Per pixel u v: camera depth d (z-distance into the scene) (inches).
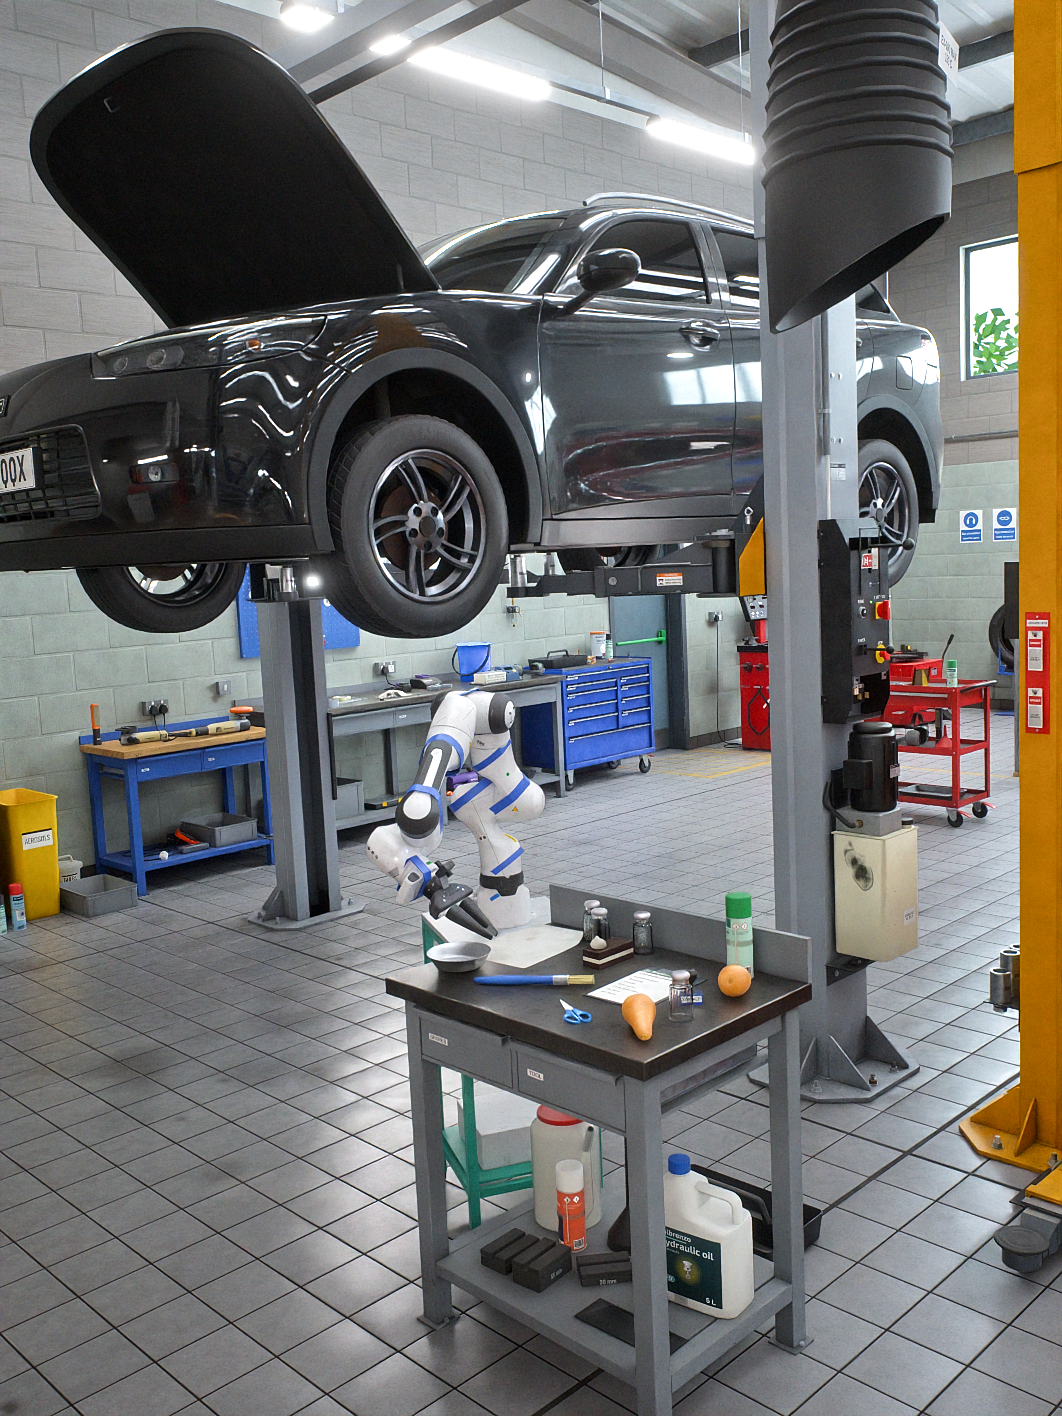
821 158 56.28
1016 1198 132.32
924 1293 119.28
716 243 197.20
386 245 155.70
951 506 511.86
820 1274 123.18
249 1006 206.01
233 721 297.11
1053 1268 122.32
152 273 186.99
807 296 63.45
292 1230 136.01
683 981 100.49
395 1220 137.07
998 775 370.75
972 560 508.22
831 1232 130.55
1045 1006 143.76
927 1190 138.00
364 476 145.13
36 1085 178.11
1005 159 480.42
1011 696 503.26
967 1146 147.49
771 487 161.24
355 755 344.17
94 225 183.69
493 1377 110.11
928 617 524.61
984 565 504.91
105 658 292.88
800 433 157.77
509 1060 106.00
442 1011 109.63
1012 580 143.17
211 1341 117.16
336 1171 148.73
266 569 232.16
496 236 203.92
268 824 301.93
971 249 498.17
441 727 121.39
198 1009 205.76
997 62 429.53
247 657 317.73
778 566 161.87
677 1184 108.52
